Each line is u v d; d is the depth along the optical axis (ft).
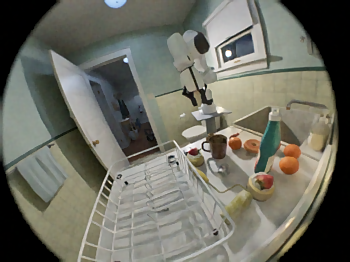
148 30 4.188
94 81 6.144
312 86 1.076
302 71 1.174
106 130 4.823
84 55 3.744
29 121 1.481
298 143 1.641
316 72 0.887
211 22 2.739
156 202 0.873
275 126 0.600
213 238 0.510
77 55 3.617
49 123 2.158
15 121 1.085
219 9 2.064
